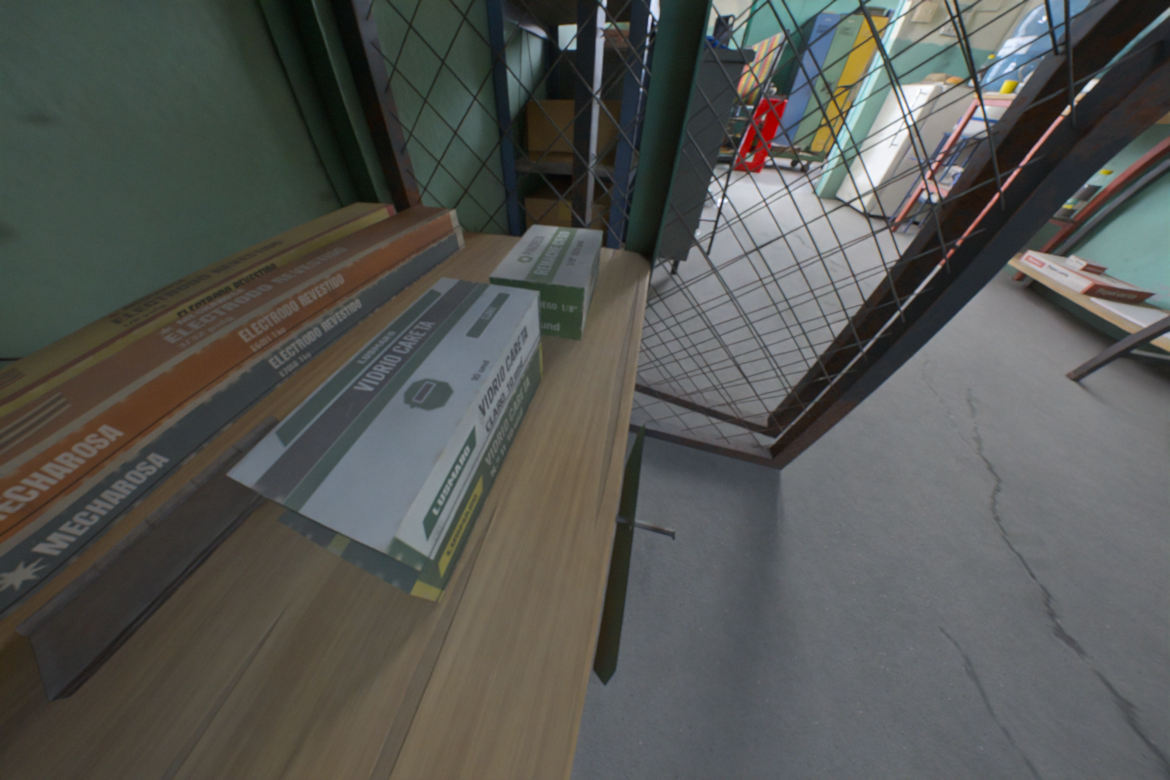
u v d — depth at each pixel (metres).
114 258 0.191
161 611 0.088
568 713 0.077
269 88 0.262
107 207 0.181
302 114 0.298
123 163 0.184
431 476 0.076
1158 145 0.862
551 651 0.088
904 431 0.645
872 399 0.721
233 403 0.149
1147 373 0.777
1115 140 0.177
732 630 0.399
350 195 0.371
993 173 0.252
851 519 0.507
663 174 0.264
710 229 1.661
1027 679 0.325
